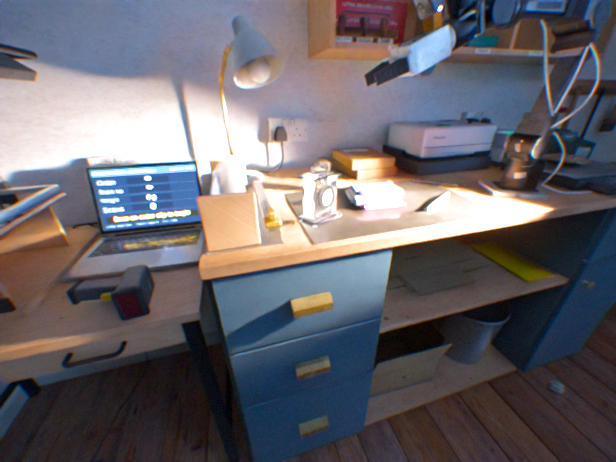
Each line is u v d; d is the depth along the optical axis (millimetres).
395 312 781
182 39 797
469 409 1072
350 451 949
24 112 768
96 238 826
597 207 711
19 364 516
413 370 1029
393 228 569
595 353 1296
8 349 468
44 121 790
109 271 652
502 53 883
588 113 1416
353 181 892
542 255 983
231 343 566
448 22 499
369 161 885
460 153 955
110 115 829
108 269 659
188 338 602
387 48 772
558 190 786
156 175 818
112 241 788
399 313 777
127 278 538
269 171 1025
